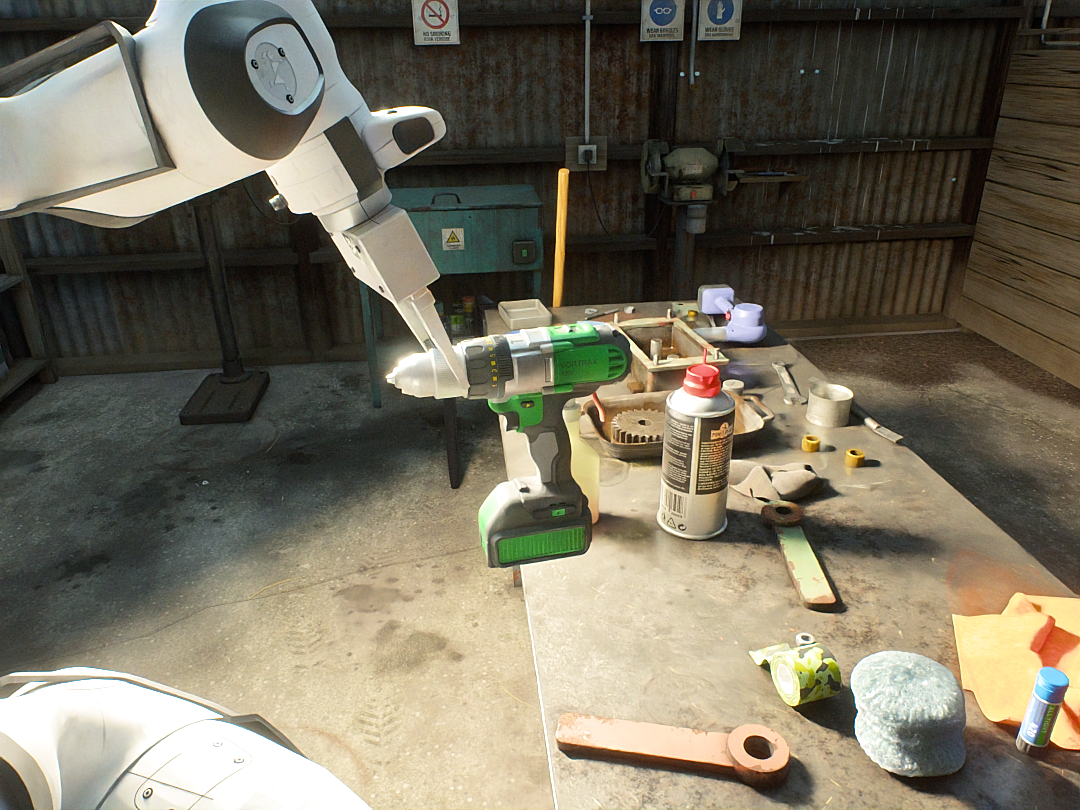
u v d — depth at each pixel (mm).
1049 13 3803
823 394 1501
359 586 2413
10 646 2193
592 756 792
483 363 687
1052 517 2702
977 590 1020
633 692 869
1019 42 3868
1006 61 3916
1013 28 3855
